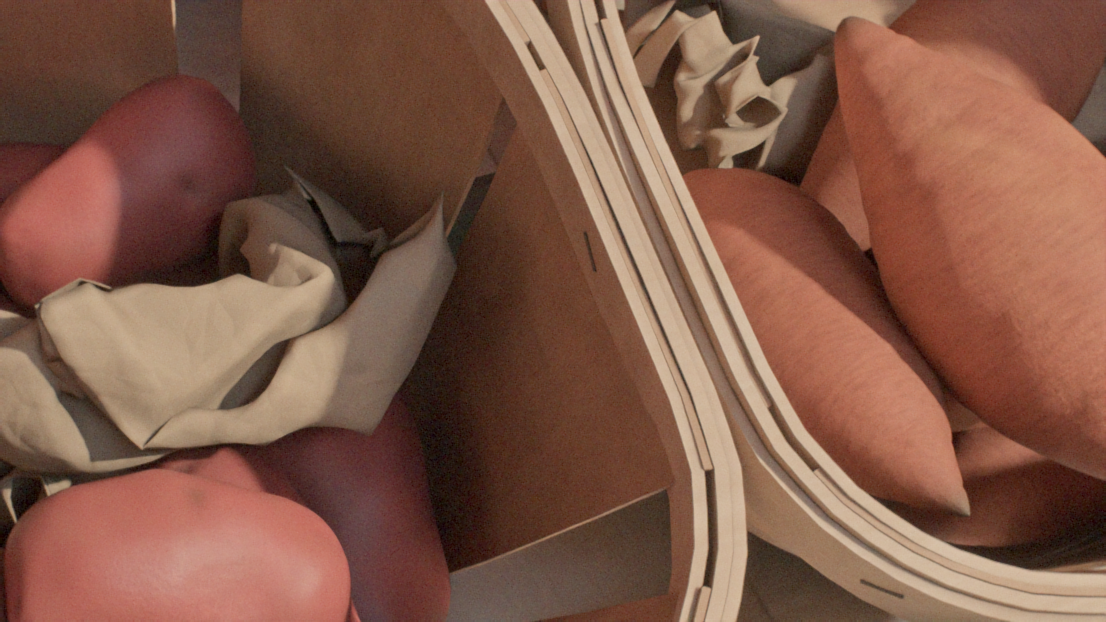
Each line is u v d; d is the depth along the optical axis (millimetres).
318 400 360
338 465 407
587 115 319
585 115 319
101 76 467
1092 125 515
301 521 342
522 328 375
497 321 392
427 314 369
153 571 318
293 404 358
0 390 352
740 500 289
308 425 365
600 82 324
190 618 322
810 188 461
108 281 423
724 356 300
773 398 296
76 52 459
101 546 316
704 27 465
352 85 413
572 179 315
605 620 323
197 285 472
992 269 359
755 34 531
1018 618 289
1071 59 455
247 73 443
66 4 439
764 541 527
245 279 358
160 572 319
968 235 362
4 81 470
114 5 437
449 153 387
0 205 452
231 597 327
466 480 433
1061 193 358
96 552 316
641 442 317
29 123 488
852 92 386
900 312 385
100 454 365
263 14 416
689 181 442
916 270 372
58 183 416
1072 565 437
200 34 697
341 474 406
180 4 710
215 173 428
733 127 482
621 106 321
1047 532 463
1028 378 361
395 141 412
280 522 337
